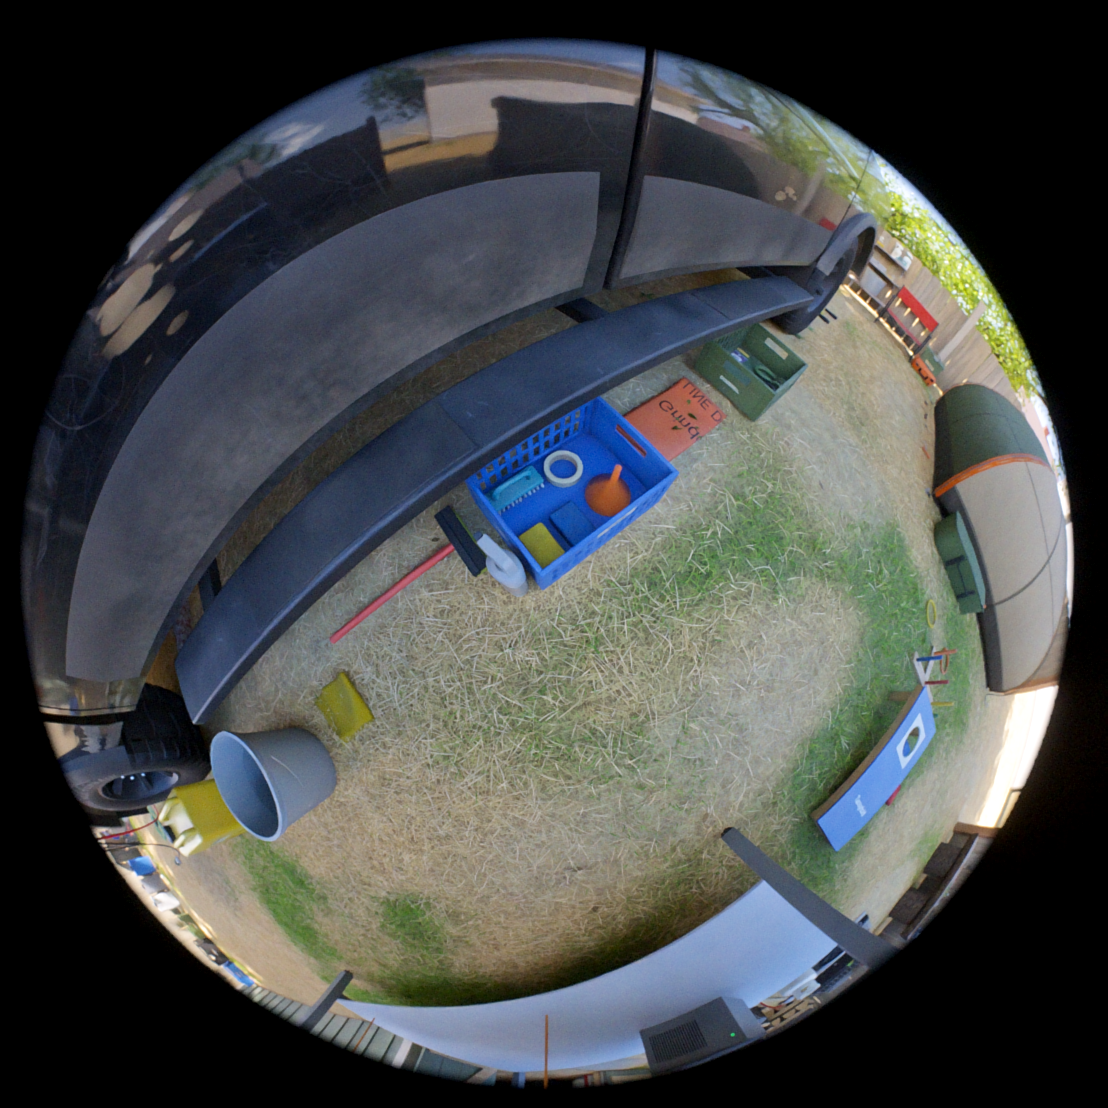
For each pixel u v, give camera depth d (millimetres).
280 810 392
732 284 550
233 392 157
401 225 141
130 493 108
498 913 555
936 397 1236
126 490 102
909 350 1431
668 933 493
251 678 728
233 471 215
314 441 289
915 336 1175
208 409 146
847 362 1116
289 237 90
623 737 710
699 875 576
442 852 618
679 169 157
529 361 448
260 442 222
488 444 408
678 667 748
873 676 705
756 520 848
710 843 608
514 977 438
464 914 550
